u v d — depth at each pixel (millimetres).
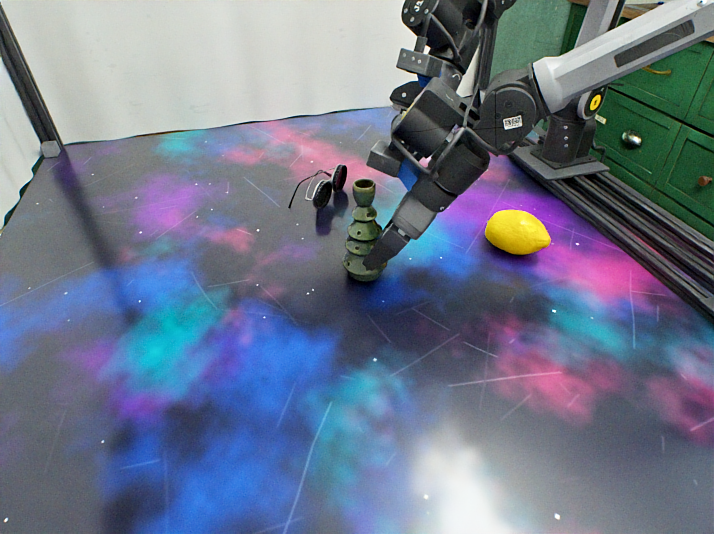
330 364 562
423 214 574
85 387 543
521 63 2104
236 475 457
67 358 577
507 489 441
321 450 475
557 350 572
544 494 436
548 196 860
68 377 554
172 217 828
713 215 1519
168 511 431
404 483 447
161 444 484
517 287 665
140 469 463
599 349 572
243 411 513
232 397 528
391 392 529
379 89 1209
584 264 702
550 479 447
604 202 809
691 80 1513
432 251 735
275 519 424
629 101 1770
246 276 696
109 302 656
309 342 590
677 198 1638
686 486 440
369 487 445
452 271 695
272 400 524
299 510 429
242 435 490
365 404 517
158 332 609
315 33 1085
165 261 728
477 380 540
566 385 532
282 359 570
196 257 735
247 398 526
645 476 448
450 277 685
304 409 514
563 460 462
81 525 423
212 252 744
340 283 679
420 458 467
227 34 1043
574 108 825
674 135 1607
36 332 613
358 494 440
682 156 1600
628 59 426
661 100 1634
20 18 926
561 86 456
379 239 611
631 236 722
